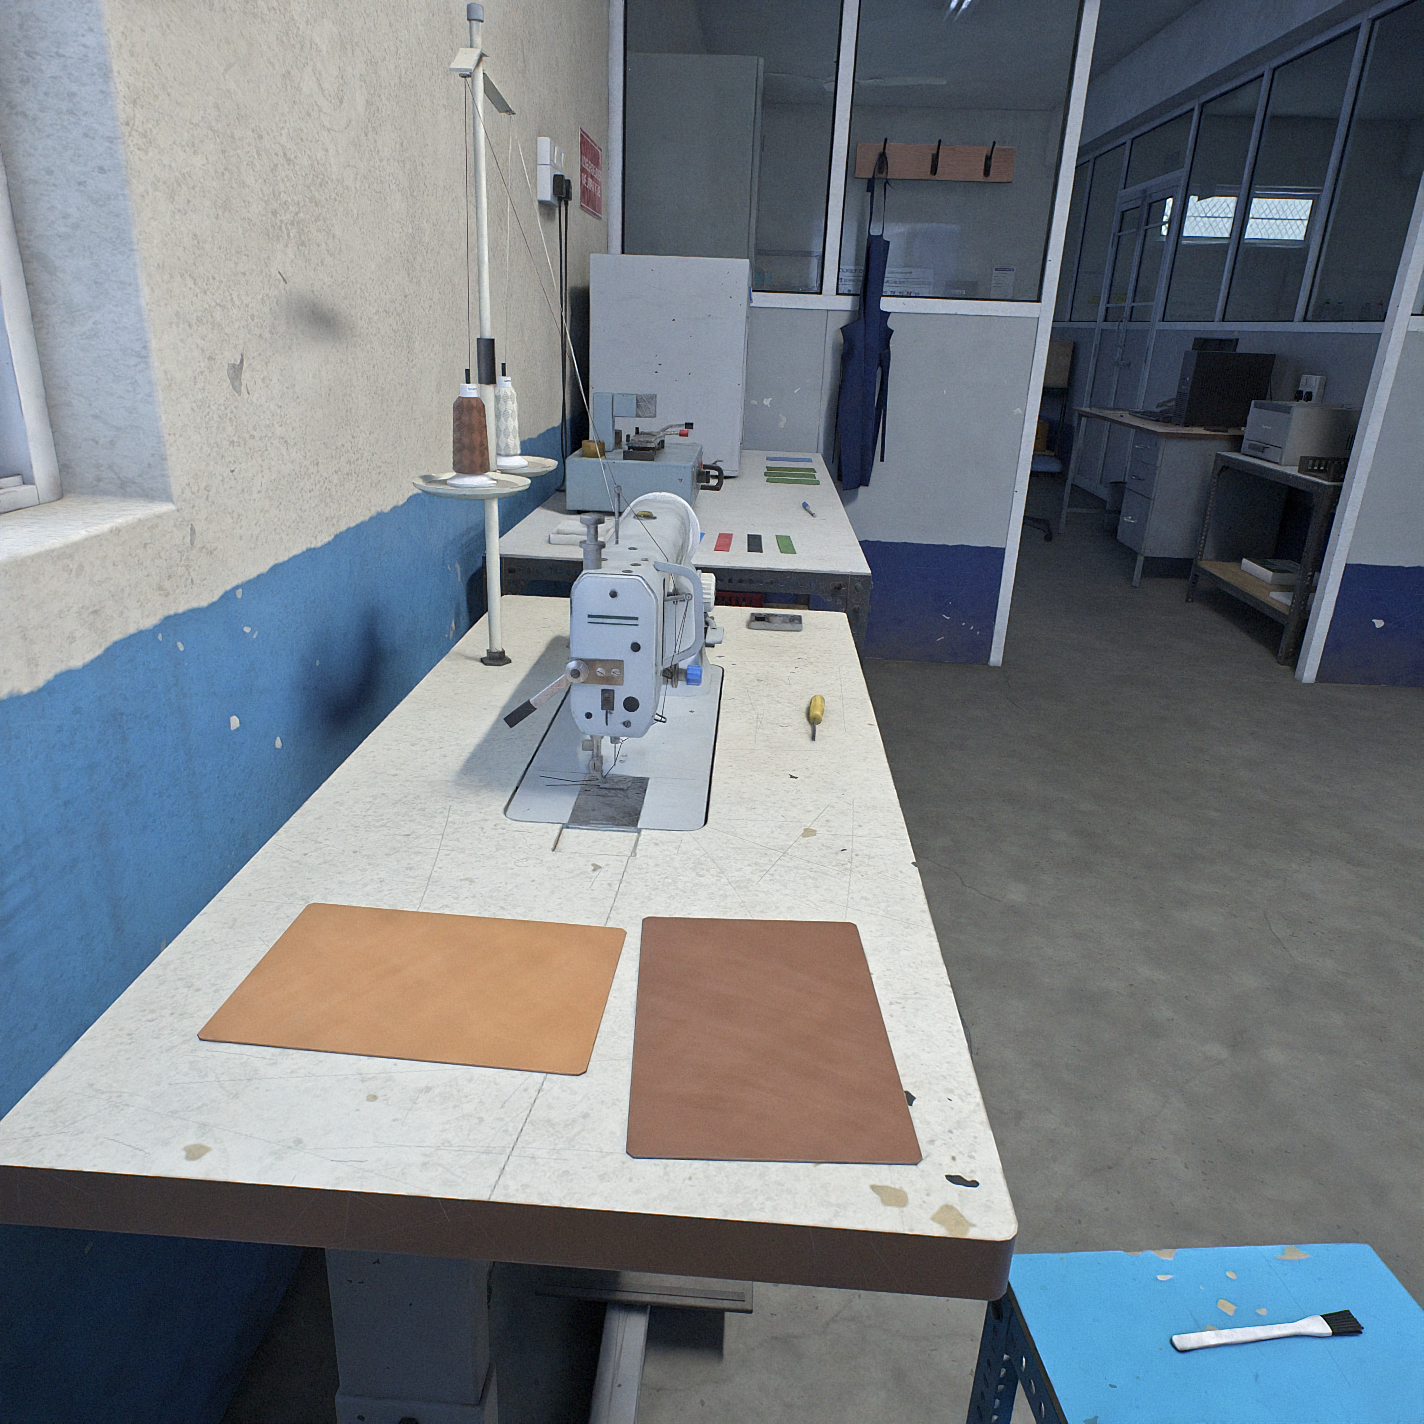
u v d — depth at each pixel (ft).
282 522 3.950
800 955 2.436
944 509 12.339
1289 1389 2.472
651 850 2.901
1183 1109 5.644
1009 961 6.901
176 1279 3.490
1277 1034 6.286
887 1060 2.100
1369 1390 2.478
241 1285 3.976
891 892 2.735
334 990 2.247
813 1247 1.732
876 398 11.951
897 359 11.792
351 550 4.646
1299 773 10.098
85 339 3.054
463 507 6.401
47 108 2.848
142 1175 1.766
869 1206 1.759
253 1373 4.065
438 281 5.669
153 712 3.158
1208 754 10.471
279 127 3.756
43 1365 2.819
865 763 3.534
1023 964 6.875
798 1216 1.733
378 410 4.881
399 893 2.639
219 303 3.409
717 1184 1.791
